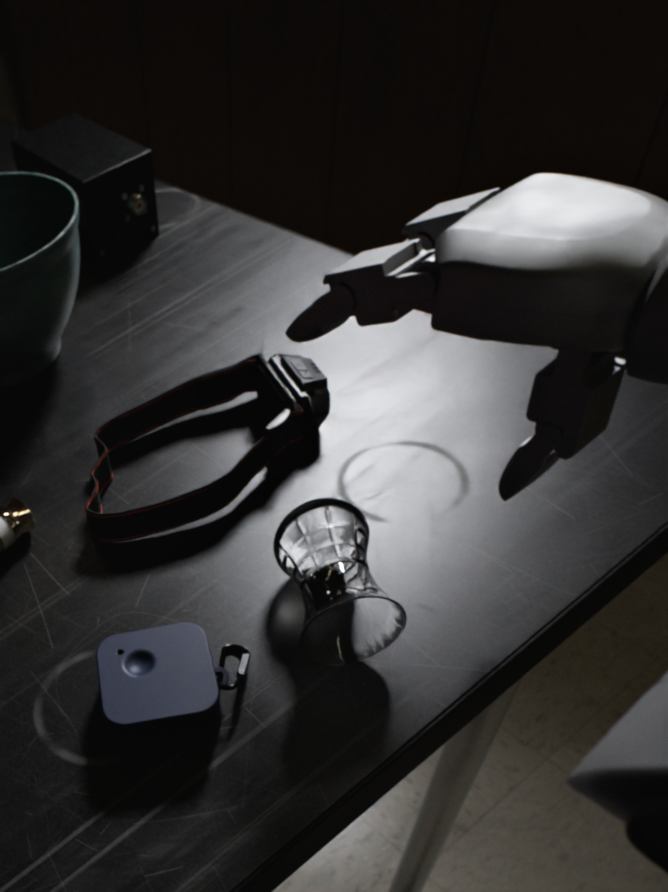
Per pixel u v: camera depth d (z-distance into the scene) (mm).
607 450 488
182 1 2064
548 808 1279
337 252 668
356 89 1818
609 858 1219
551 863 1230
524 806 1288
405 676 423
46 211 623
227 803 399
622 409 506
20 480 571
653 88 1377
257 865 378
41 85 2738
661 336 284
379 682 423
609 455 486
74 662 468
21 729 447
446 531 474
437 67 1647
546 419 355
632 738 175
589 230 297
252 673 441
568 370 334
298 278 656
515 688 699
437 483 498
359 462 521
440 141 1732
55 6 2456
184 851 388
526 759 1333
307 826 385
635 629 1436
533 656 438
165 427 576
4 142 925
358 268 353
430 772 1350
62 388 626
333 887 1268
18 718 452
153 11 2160
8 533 514
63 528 535
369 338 594
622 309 292
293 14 1836
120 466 561
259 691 433
